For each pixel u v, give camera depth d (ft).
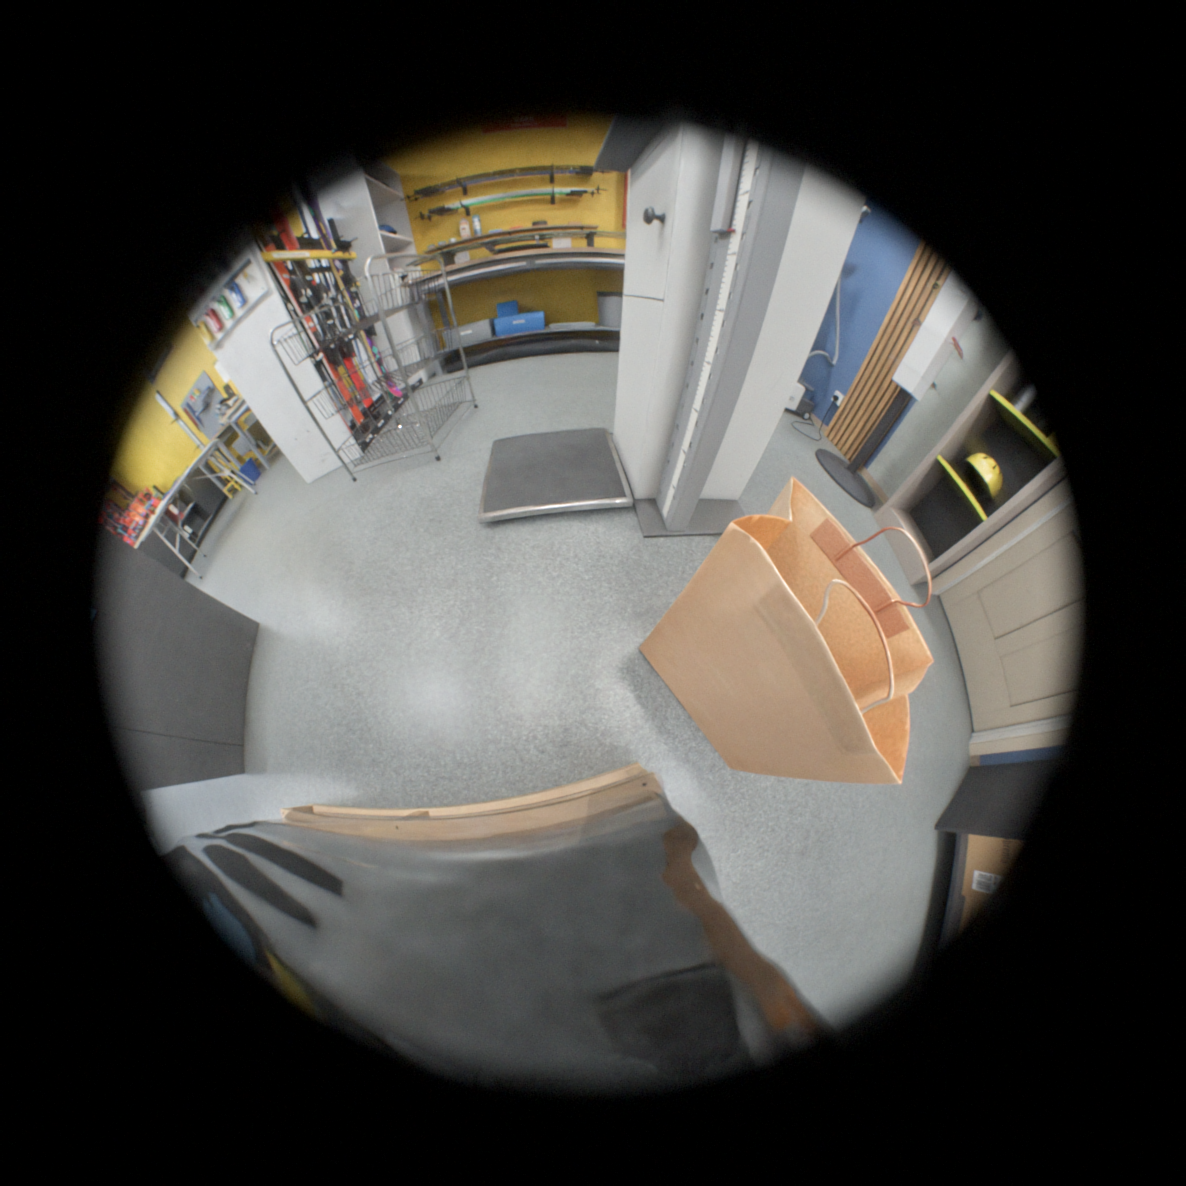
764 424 1.489
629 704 1.610
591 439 2.516
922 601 1.939
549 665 1.713
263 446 3.964
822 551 0.854
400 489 2.506
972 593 1.240
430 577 1.988
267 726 1.277
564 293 4.029
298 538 2.325
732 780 1.369
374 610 1.862
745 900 0.912
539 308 4.407
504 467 2.322
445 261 1.811
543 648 1.759
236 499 3.882
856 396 2.365
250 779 0.940
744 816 1.245
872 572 0.658
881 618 0.692
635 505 2.240
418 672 1.665
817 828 1.094
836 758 0.548
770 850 1.089
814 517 0.812
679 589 1.944
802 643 0.585
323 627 1.782
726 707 1.105
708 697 1.226
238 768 0.880
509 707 1.595
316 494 2.736
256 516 2.866
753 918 0.806
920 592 2.005
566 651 1.752
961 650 1.452
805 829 1.114
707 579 0.866
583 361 4.359
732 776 1.381
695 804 1.319
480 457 2.657
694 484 1.651
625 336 1.453
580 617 1.851
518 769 1.431
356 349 2.665
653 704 1.608
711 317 0.722
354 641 1.741
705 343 0.877
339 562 2.093
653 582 1.966
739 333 0.667
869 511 2.616
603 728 1.549
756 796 1.300
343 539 2.230
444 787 1.343
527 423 2.969
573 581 1.966
